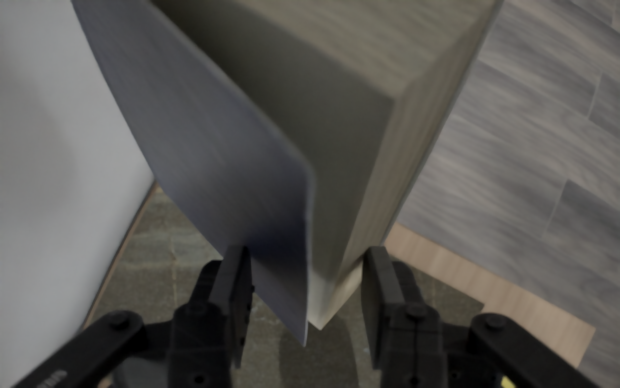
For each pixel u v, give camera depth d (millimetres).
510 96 1294
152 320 472
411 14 65
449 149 1284
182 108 91
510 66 1310
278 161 61
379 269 134
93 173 394
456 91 100
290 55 67
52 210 358
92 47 139
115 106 379
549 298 1186
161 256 483
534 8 1336
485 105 1296
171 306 473
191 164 127
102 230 450
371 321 130
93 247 447
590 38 1302
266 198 82
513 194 1246
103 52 129
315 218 107
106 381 466
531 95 1288
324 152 81
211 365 83
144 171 477
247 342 459
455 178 1269
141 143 190
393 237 465
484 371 102
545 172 1247
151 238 487
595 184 1225
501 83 1303
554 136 1261
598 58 1288
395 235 465
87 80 329
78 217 400
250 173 80
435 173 1277
